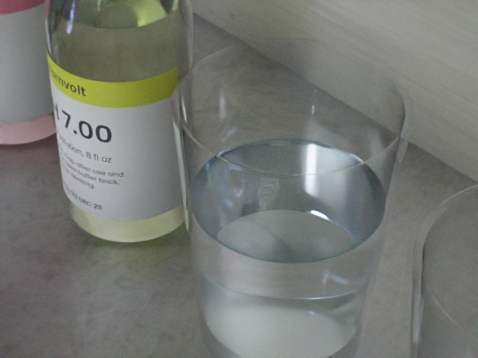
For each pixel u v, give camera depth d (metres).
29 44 0.455
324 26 0.504
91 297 0.416
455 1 0.437
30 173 0.472
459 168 0.477
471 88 0.451
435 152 0.484
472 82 0.449
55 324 0.405
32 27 0.451
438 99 0.468
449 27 0.446
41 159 0.480
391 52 0.478
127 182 0.415
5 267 0.428
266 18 0.534
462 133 0.466
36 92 0.470
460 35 0.443
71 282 0.422
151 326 0.405
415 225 0.449
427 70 0.466
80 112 0.399
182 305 0.413
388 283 0.423
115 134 0.401
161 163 0.415
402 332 0.404
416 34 0.462
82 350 0.395
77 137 0.408
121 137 0.402
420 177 0.473
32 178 0.470
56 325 0.404
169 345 0.398
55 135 0.493
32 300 0.414
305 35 0.517
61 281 0.422
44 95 0.474
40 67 0.464
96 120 0.398
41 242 0.439
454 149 0.474
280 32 0.530
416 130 0.487
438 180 0.472
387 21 0.471
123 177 0.414
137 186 0.417
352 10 0.485
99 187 0.419
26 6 0.444
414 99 0.480
